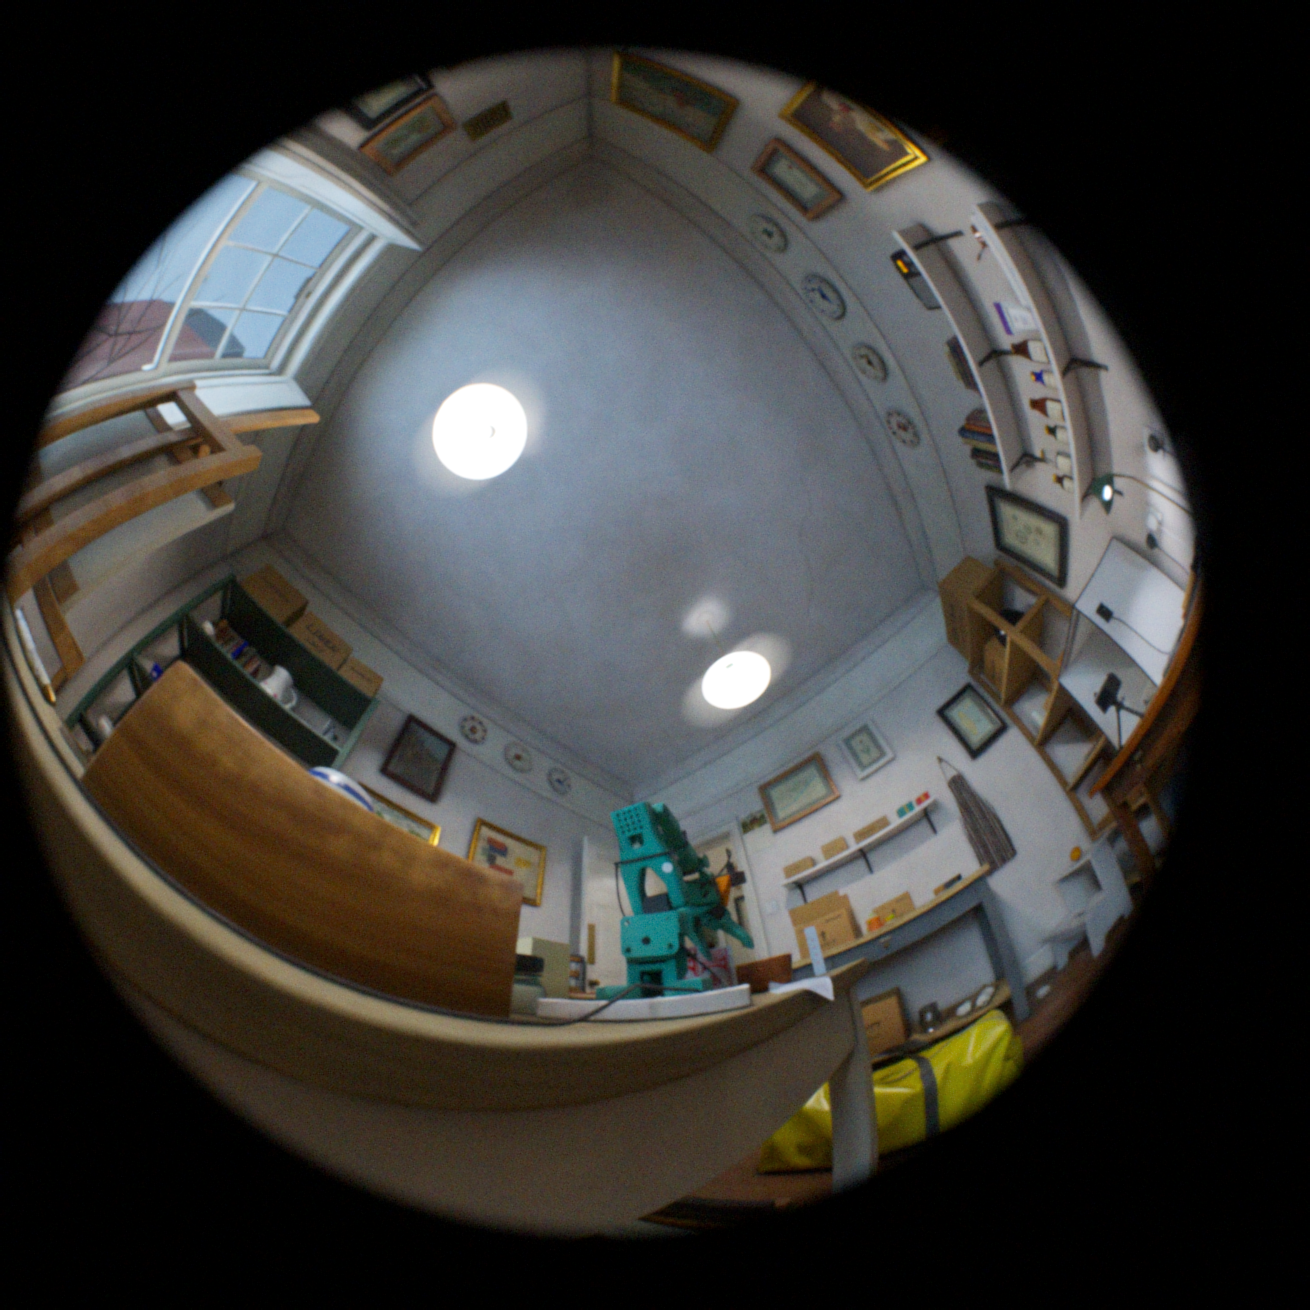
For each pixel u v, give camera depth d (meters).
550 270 1.188
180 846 0.059
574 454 1.811
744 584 2.249
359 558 2.100
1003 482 0.824
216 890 0.063
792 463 1.794
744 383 1.552
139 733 0.063
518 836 2.171
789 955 0.357
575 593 2.289
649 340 1.444
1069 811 0.561
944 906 0.742
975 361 0.470
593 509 1.990
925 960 0.812
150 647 0.822
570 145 0.535
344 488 1.819
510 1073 0.051
